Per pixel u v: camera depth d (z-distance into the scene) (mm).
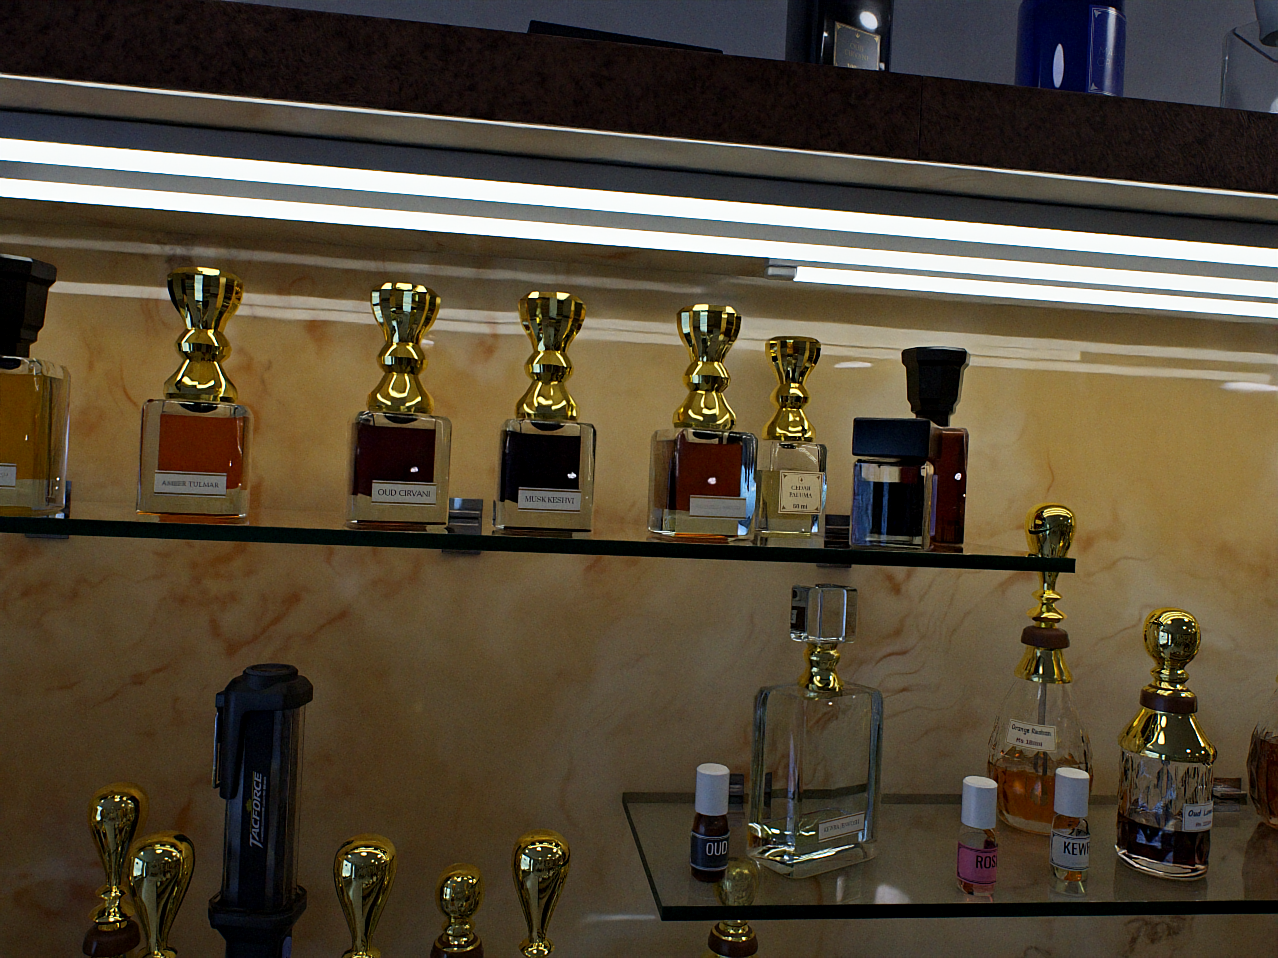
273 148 526
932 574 855
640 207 555
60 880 762
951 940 858
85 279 762
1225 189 544
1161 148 537
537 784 810
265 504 781
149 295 769
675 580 825
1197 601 888
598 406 816
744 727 833
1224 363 891
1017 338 864
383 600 793
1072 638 872
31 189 586
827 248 650
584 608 815
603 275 816
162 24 469
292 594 784
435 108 486
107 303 765
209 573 775
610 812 818
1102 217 589
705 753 829
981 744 861
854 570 845
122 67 466
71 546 762
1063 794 675
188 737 774
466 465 802
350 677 790
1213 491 890
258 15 474
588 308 814
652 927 823
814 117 511
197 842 775
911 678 853
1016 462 865
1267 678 898
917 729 854
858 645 846
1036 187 558
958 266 664
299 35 477
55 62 462
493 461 804
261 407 780
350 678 790
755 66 507
